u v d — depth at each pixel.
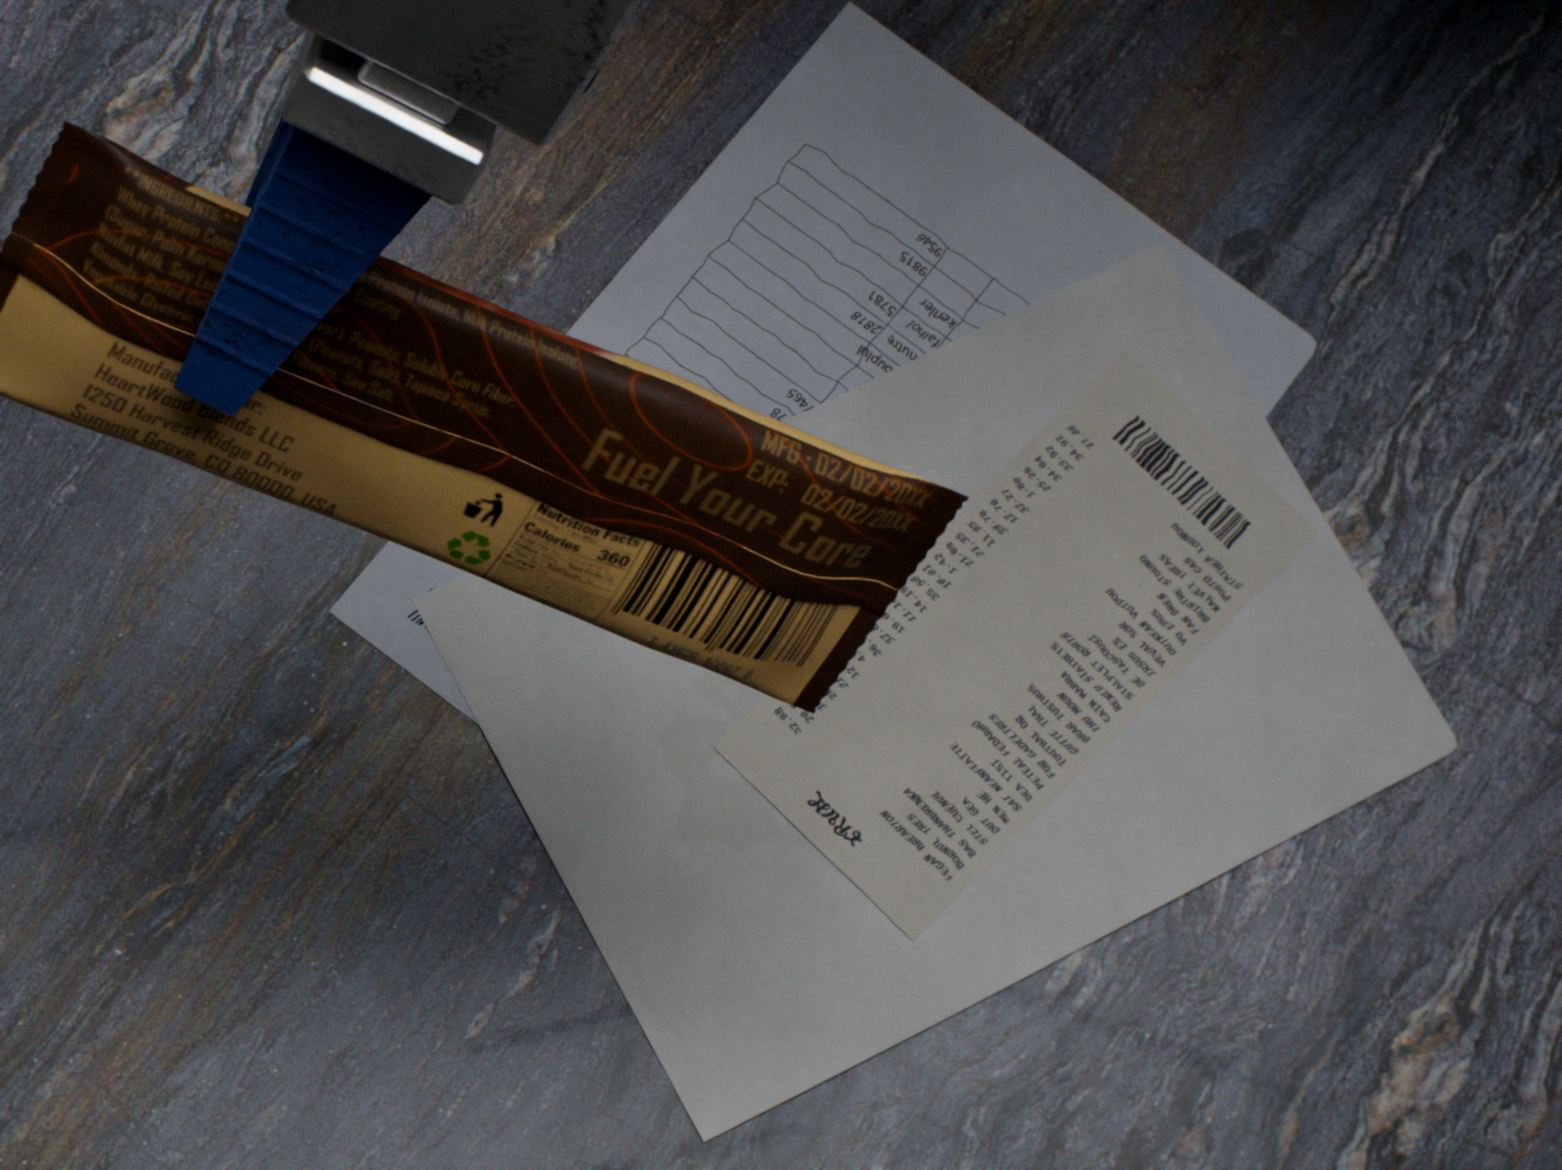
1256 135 1.011
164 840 0.944
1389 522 0.980
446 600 0.964
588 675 0.959
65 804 0.946
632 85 1.010
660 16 1.016
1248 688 0.964
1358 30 1.022
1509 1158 0.930
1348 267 1.001
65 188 0.725
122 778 0.949
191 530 0.969
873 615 0.787
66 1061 0.927
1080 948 0.943
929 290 0.994
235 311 0.715
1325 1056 0.937
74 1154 0.920
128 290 0.729
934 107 1.010
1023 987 0.940
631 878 0.944
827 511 0.762
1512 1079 0.936
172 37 1.010
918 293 0.994
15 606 0.961
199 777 0.949
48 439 0.975
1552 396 0.992
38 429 0.976
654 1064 0.931
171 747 0.951
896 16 1.018
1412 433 0.987
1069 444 0.981
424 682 0.958
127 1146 0.921
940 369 0.987
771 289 0.993
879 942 0.941
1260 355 0.992
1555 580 0.976
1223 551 0.974
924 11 1.019
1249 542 0.975
